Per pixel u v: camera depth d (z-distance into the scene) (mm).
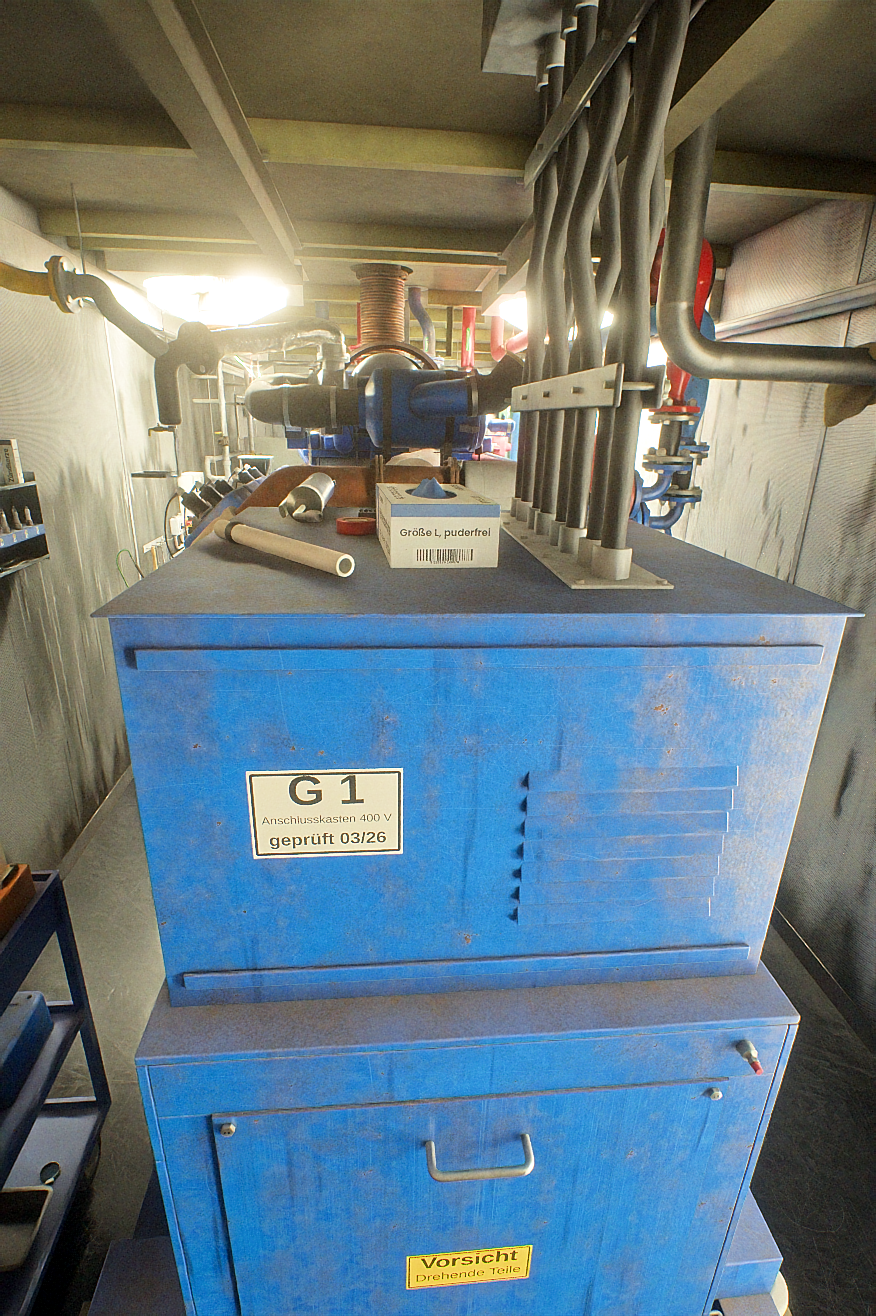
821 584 2267
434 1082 703
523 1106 724
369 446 3325
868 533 2045
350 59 1433
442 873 680
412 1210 772
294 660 577
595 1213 807
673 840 690
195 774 614
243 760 613
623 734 641
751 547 2694
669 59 542
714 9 1067
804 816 2368
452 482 1792
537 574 727
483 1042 689
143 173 2146
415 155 1788
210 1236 761
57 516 2687
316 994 722
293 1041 676
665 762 657
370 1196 755
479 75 1486
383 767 629
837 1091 1919
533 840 676
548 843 678
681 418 1772
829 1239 1562
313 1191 743
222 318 3336
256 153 1735
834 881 2211
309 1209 754
